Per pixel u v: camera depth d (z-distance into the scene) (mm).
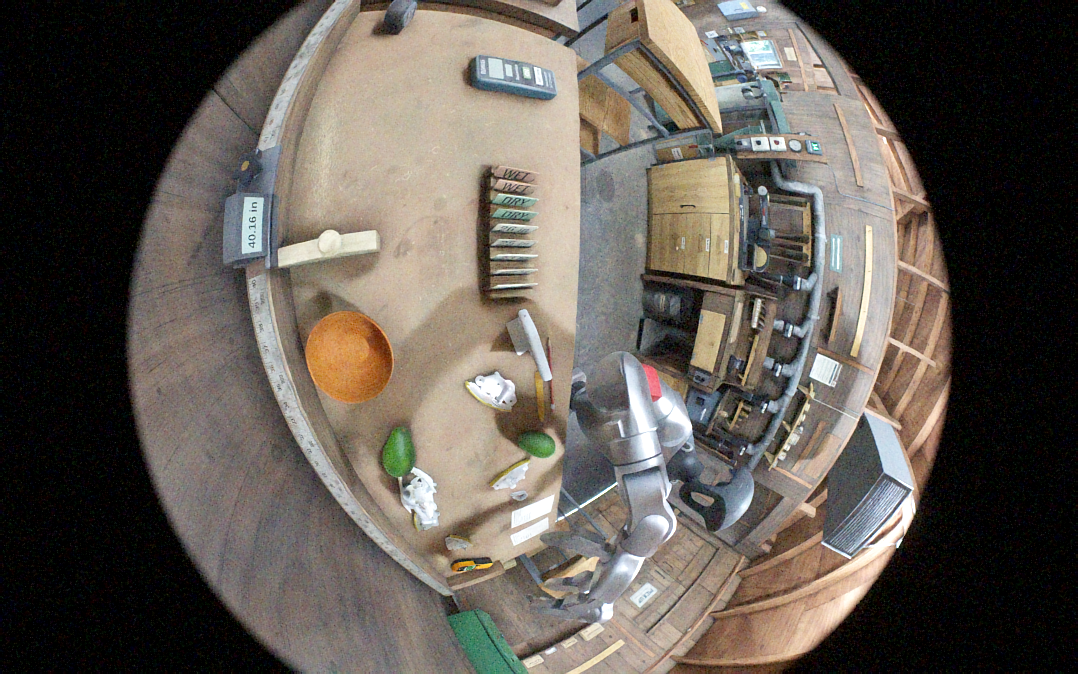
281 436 178
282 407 167
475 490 454
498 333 380
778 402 1267
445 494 414
